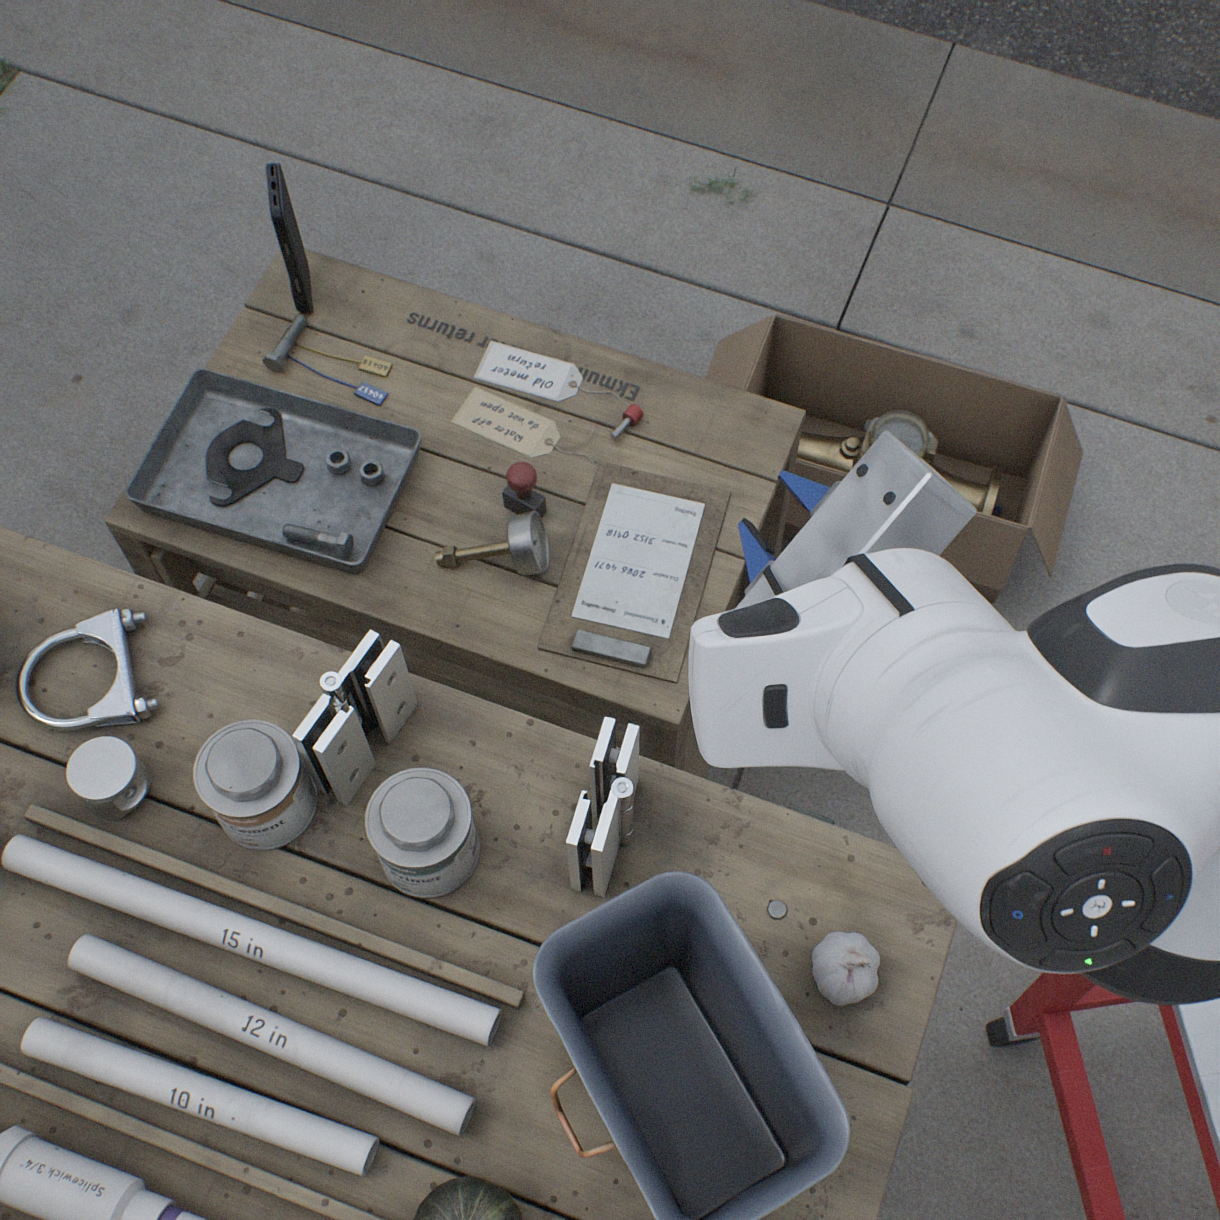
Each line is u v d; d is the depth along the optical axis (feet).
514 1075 3.353
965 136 8.226
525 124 8.086
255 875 3.535
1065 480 6.620
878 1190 3.275
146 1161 3.238
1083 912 1.593
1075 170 8.147
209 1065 3.335
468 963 3.462
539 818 3.629
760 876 3.586
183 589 5.460
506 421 5.337
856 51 8.477
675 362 7.374
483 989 3.397
